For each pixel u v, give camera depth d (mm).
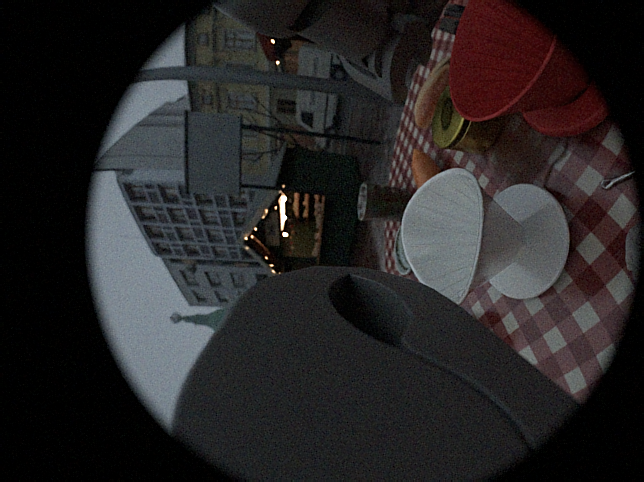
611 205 139
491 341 51
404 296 71
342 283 92
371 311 87
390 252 583
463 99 179
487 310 256
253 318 51
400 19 204
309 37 176
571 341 160
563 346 166
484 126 242
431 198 230
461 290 191
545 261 180
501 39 167
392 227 580
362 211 527
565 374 160
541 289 181
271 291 65
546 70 102
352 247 7150
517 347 211
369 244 5128
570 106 147
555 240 172
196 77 1101
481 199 142
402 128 550
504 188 242
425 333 52
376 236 4624
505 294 219
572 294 165
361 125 6875
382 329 80
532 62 168
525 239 194
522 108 136
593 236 152
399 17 206
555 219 173
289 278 80
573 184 169
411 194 480
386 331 78
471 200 210
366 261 5308
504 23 157
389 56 227
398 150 569
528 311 204
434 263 235
